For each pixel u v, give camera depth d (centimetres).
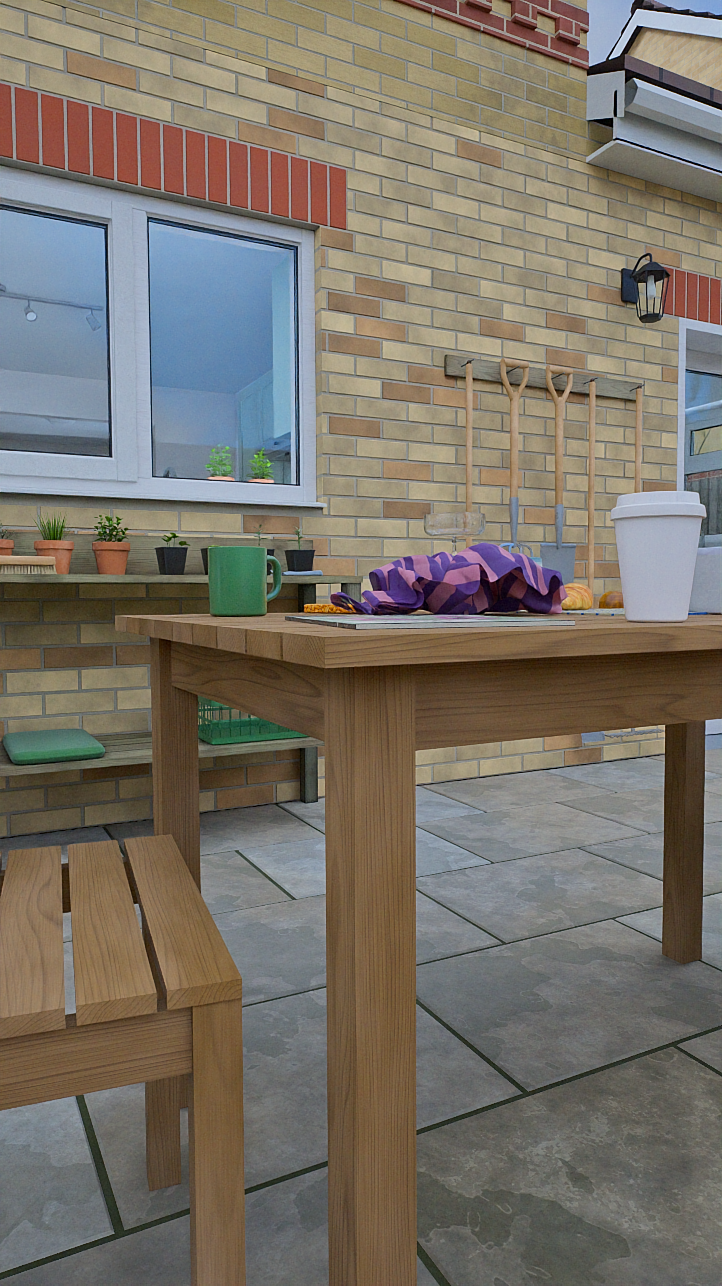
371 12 308.9
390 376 319.1
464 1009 153.1
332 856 68.6
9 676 262.5
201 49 281.1
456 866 233.6
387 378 318.6
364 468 315.9
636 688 79.9
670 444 387.3
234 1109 68.5
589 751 373.0
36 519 254.7
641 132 347.3
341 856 67.1
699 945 173.0
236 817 286.2
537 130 345.2
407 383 323.1
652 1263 94.9
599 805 299.7
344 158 306.6
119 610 277.0
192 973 69.0
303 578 261.2
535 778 344.1
